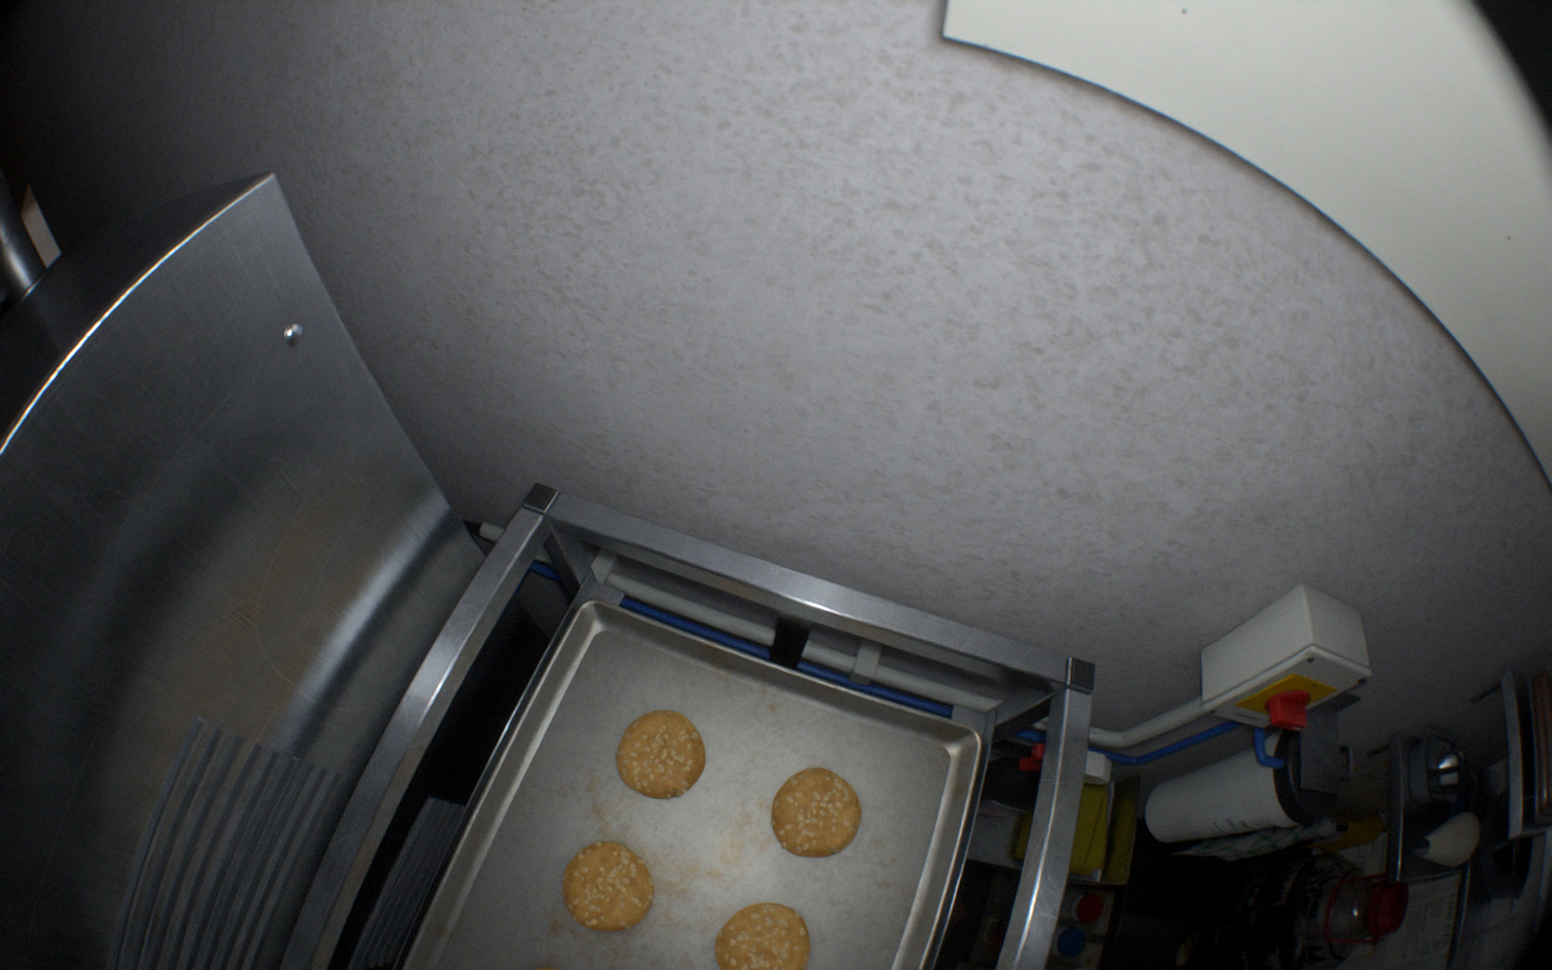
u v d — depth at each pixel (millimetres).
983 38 102
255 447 201
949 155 188
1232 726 404
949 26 103
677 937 358
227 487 190
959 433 311
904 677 555
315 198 314
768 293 283
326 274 391
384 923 370
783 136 207
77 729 107
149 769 150
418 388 497
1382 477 174
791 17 160
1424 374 119
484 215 294
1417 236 56
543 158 250
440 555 377
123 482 131
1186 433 238
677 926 363
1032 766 517
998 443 305
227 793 205
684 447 423
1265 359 182
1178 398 226
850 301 269
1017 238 205
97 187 355
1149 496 283
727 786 432
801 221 241
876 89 176
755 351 320
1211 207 148
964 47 147
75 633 110
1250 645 305
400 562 335
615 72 200
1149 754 536
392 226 322
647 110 214
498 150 251
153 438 143
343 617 292
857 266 250
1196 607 337
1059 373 250
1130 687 466
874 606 373
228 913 189
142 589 148
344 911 245
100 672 124
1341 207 76
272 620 235
